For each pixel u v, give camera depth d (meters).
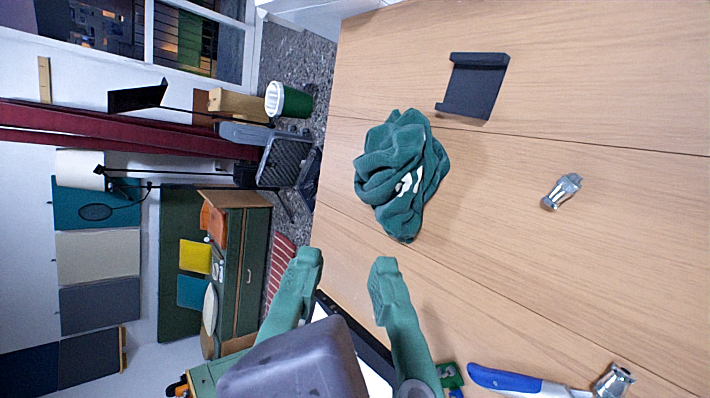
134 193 2.834
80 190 2.574
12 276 2.486
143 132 2.306
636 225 0.348
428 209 0.573
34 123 1.932
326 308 0.848
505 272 0.464
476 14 0.493
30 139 2.004
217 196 2.835
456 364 0.532
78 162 2.228
